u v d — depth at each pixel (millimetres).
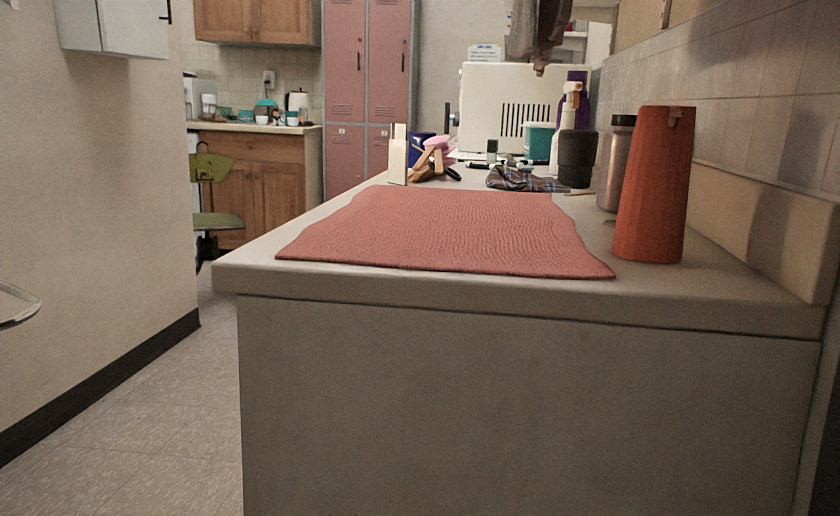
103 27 1919
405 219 950
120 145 2268
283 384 710
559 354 658
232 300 3343
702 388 647
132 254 2385
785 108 722
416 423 701
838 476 573
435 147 1565
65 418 2077
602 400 665
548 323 651
